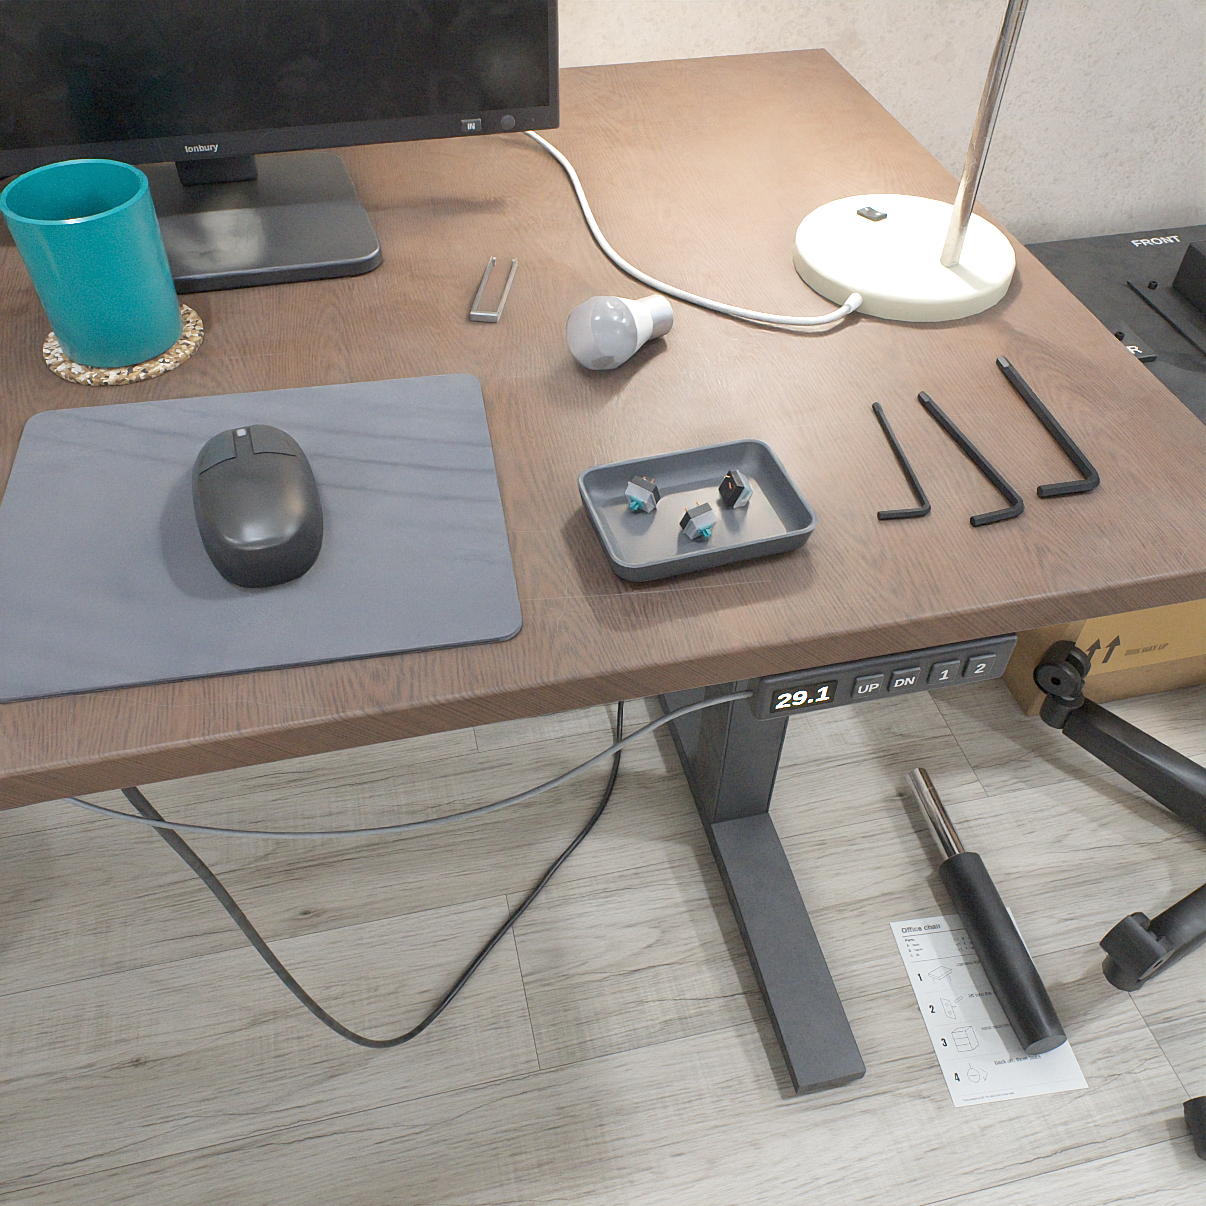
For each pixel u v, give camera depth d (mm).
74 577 545
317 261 742
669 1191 1037
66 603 533
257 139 747
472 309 715
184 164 801
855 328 716
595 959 1197
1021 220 1327
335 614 530
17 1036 1131
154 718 489
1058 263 1268
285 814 1320
